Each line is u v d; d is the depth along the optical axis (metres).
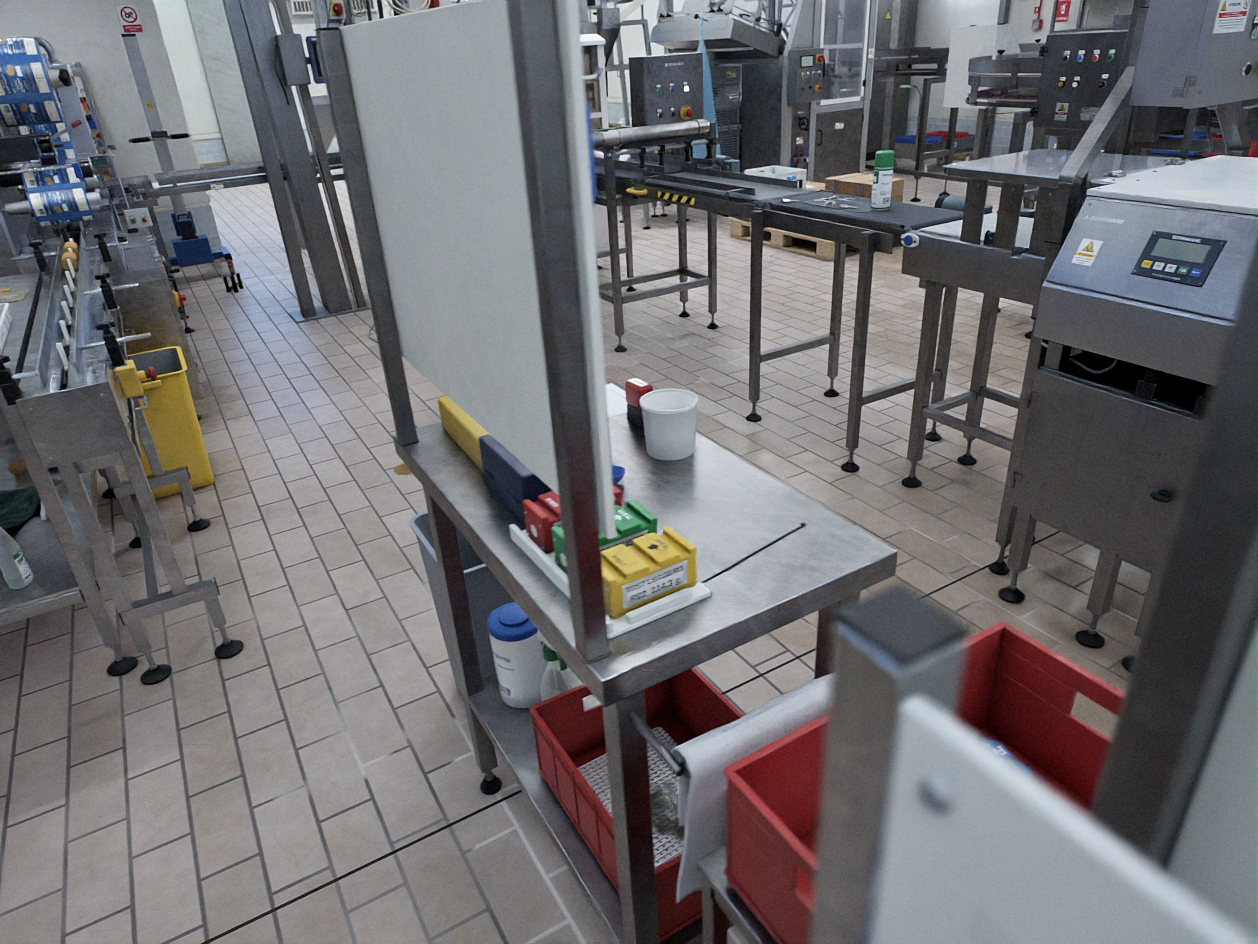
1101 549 2.120
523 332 0.900
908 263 2.718
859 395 3.049
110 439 1.934
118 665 2.365
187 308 5.950
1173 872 0.315
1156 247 1.815
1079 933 0.173
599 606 0.907
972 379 3.045
